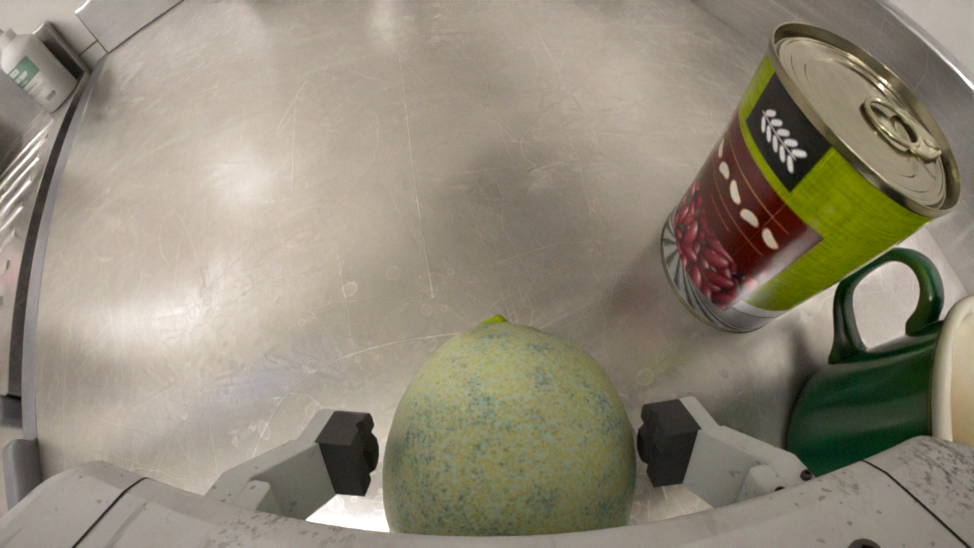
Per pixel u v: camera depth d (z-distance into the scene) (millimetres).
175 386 160
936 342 64
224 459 144
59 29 313
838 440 93
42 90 307
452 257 176
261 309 174
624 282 165
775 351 145
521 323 162
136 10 366
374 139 211
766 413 135
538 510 72
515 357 95
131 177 231
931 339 68
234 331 170
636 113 206
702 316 153
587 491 76
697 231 132
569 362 97
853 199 64
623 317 159
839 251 79
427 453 83
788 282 102
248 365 162
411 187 194
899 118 67
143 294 184
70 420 153
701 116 204
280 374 160
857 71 75
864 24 141
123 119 275
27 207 252
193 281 184
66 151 279
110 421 152
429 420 88
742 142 95
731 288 125
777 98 74
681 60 227
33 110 355
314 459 79
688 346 151
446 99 219
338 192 197
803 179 75
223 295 179
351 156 207
